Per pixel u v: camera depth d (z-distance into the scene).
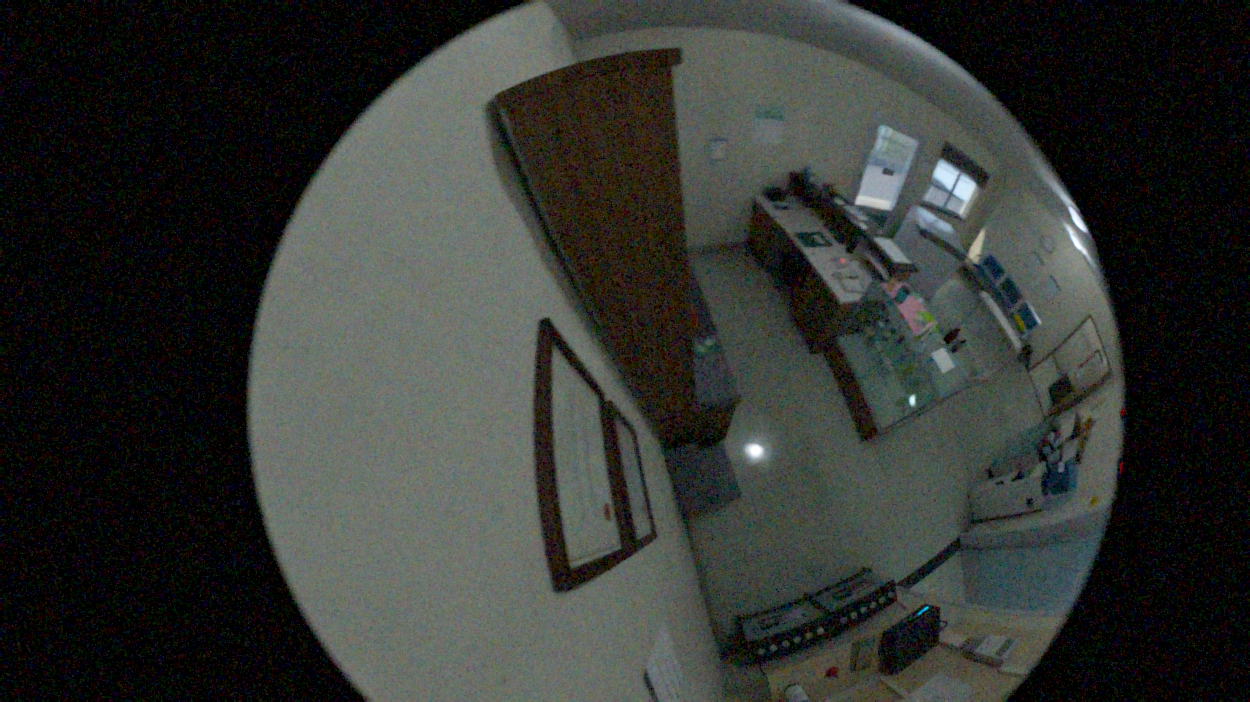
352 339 0.057
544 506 0.217
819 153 1.752
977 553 1.210
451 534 0.108
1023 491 0.921
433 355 0.125
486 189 0.173
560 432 0.301
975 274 2.763
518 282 0.259
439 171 0.095
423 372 0.115
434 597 0.073
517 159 0.231
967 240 2.585
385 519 0.065
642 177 0.305
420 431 0.106
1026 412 1.847
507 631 0.111
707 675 0.709
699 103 1.261
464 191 0.138
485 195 0.174
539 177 0.254
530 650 0.119
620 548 0.386
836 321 1.874
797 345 2.388
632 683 0.222
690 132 1.542
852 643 0.749
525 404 0.244
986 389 2.065
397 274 0.086
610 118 0.203
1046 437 0.923
